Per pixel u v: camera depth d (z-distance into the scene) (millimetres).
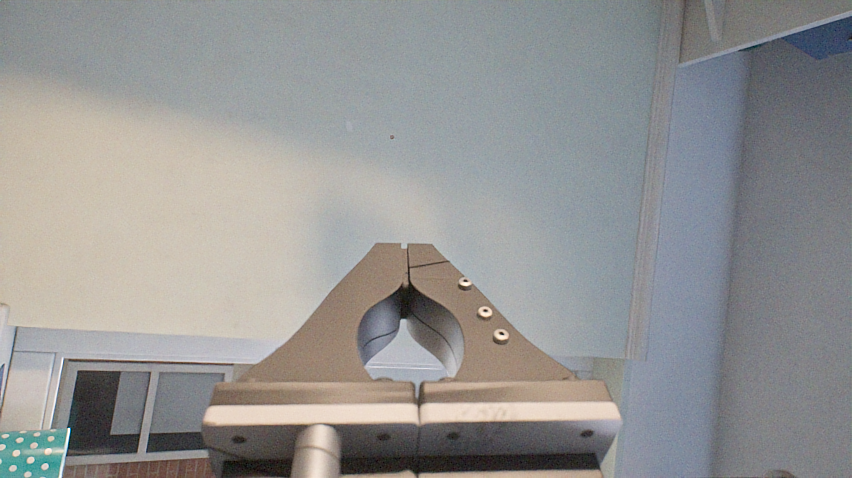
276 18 947
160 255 858
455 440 113
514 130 1211
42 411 866
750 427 1510
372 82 1038
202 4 888
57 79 791
